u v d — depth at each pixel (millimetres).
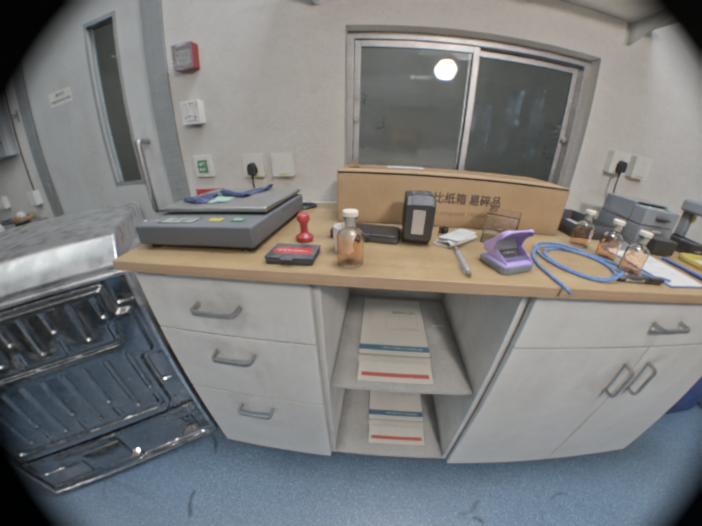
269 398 695
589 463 840
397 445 901
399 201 653
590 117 706
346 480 860
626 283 414
